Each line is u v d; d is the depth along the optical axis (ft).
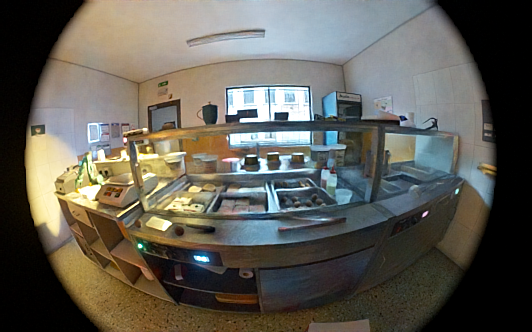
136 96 8.381
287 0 3.257
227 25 4.692
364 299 1.926
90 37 1.838
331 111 7.885
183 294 2.200
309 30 5.092
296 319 1.916
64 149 2.805
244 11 3.882
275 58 8.411
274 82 8.821
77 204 1.362
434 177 2.298
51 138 1.946
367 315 1.462
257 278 1.673
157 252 1.510
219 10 3.636
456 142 1.832
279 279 1.647
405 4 1.499
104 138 5.682
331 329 1.114
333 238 1.448
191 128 1.679
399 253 1.735
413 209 1.455
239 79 8.739
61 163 2.609
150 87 8.539
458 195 1.672
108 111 5.826
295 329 1.659
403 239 1.645
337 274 1.664
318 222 1.742
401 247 1.695
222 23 4.497
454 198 1.696
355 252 1.623
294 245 1.445
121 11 1.792
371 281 1.865
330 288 1.750
